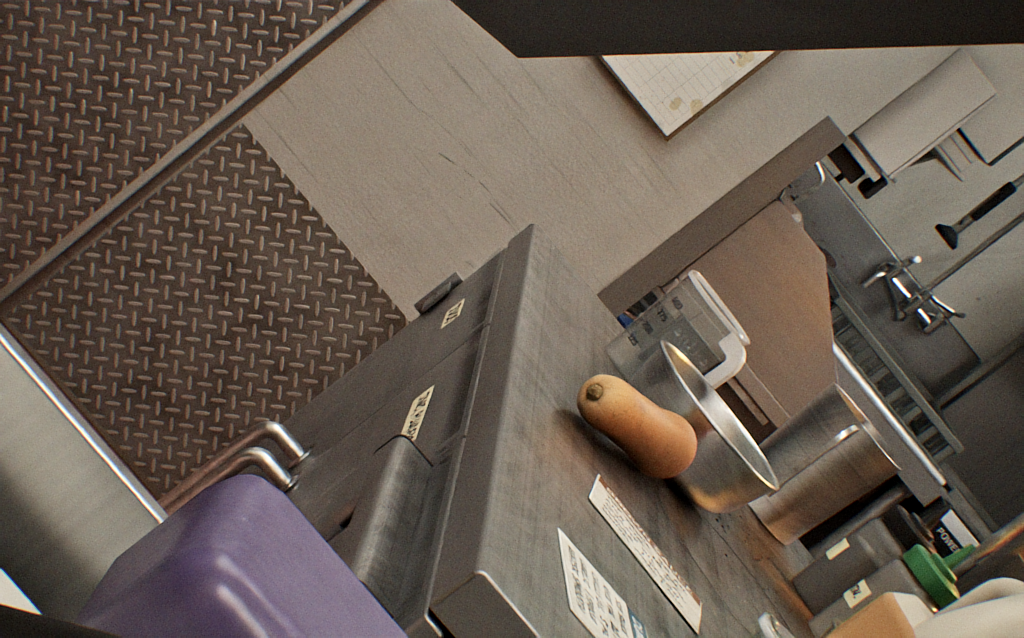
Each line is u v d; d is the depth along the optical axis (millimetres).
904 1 62
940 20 62
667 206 3481
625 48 72
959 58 3491
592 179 3477
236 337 3549
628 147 3465
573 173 3476
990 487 6148
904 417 5559
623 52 72
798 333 3565
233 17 3413
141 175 3470
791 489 2343
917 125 3514
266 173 3494
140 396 3575
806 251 3538
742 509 2304
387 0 3434
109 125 3454
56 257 3536
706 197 3476
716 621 1774
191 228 3517
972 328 6139
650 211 3484
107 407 3581
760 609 1986
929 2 62
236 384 3565
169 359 3561
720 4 66
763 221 3531
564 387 1906
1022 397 6093
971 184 6059
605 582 1520
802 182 6047
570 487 1646
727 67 3404
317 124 3477
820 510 2355
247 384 3564
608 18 70
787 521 2354
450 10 3433
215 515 187
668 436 1894
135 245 3526
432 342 2212
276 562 185
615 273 3506
